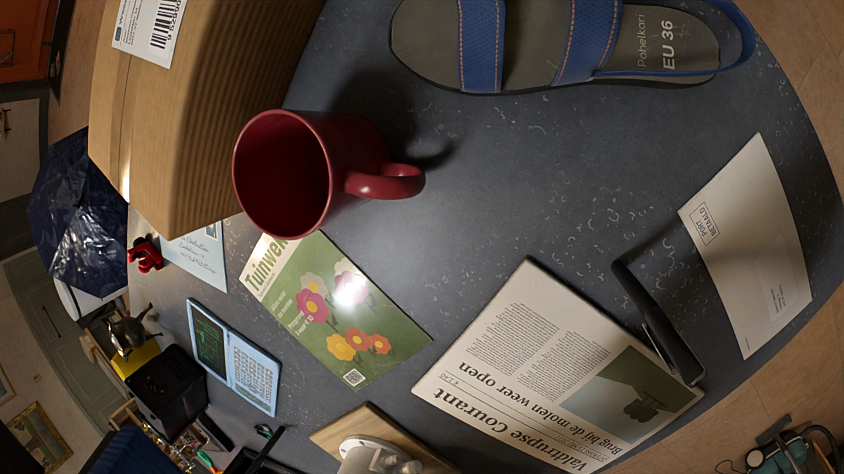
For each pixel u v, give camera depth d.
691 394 0.235
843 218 0.125
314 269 0.304
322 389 0.383
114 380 1.915
